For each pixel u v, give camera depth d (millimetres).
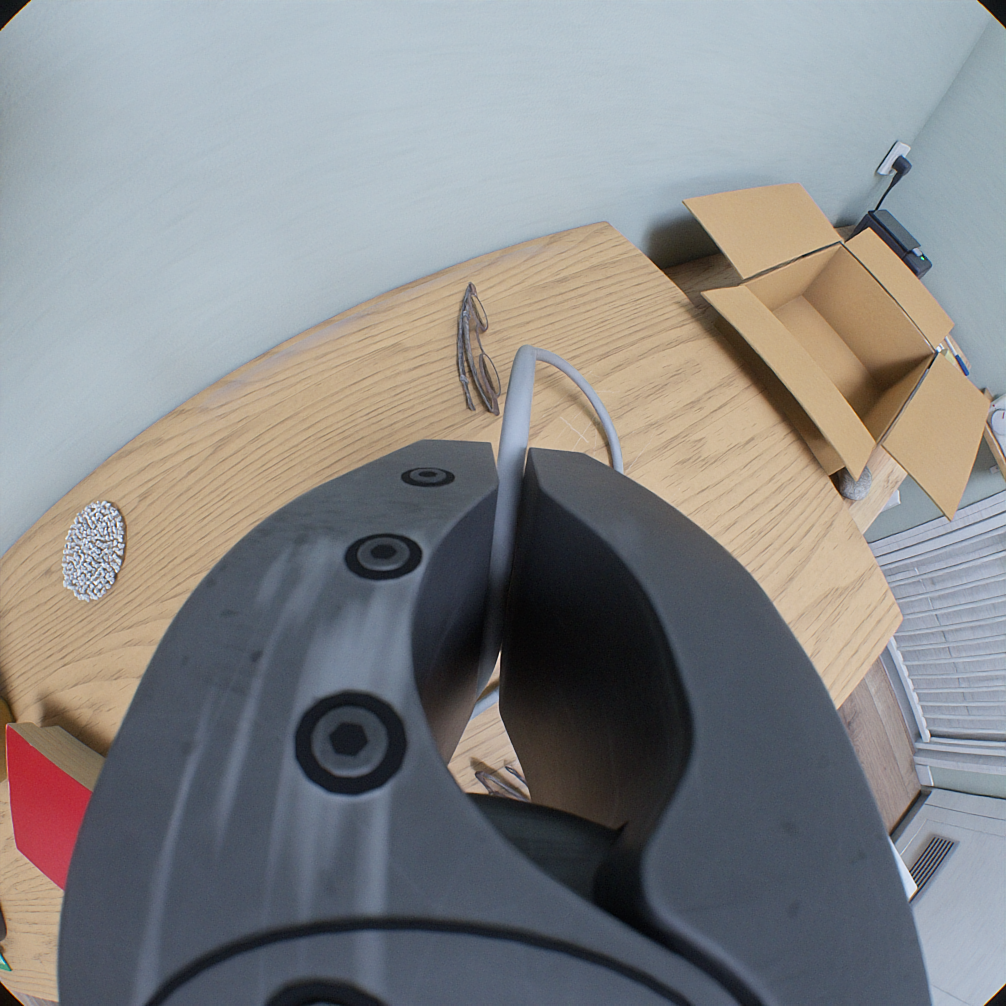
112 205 120
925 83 211
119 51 57
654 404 280
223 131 129
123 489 241
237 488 247
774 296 401
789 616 239
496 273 311
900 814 896
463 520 54
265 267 222
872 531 973
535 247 324
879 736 1005
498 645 111
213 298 216
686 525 57
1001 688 605
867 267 359
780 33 165
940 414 278
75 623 207
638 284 317
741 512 259
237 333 252
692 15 150
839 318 438
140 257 157
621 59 183
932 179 378
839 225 587
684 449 271
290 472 252
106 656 204
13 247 90
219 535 237
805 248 341
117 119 85
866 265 359
